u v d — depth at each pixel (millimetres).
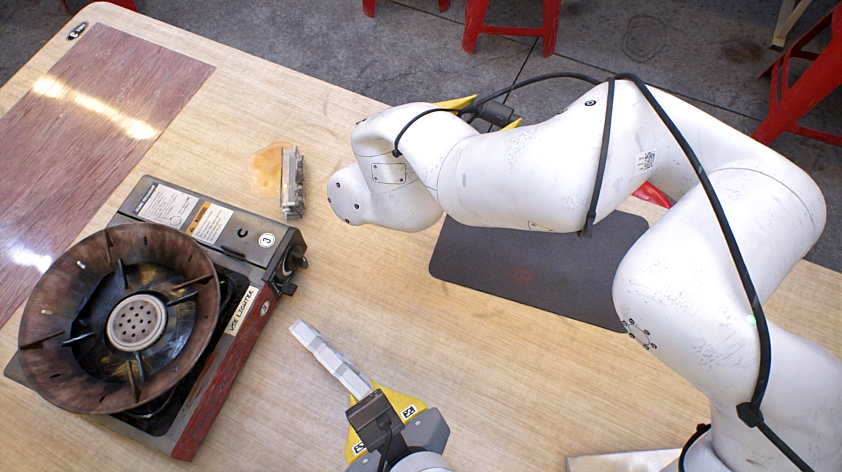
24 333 752
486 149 455
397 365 856
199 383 765
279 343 879
